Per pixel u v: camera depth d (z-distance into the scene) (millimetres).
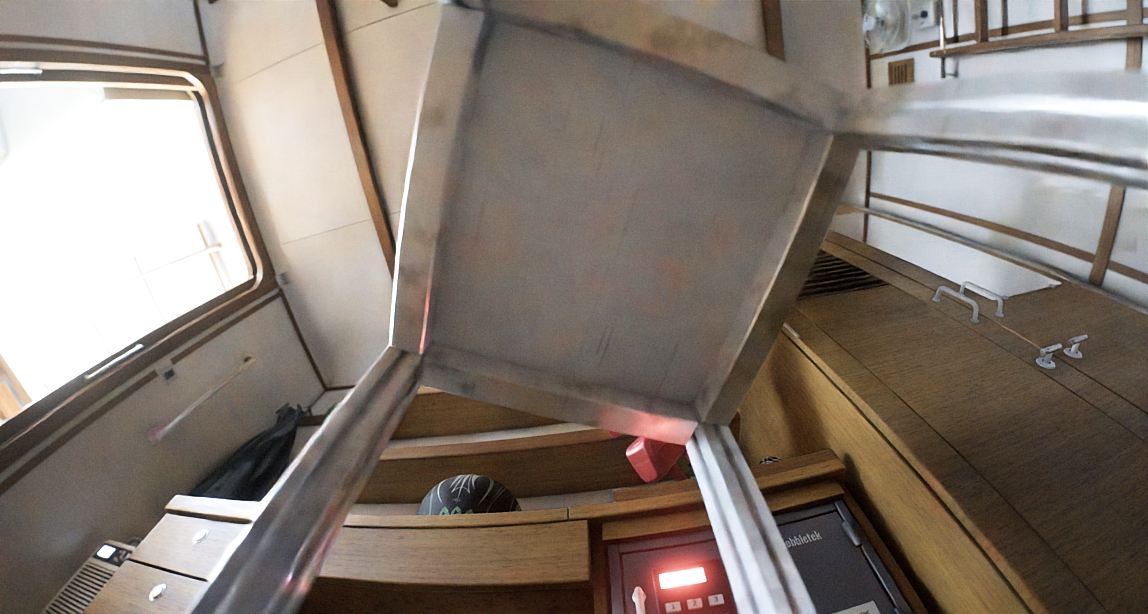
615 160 338
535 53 300
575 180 346
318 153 1531
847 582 369
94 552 629
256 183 1571
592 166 340
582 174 343
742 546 274
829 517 458
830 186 305
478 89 312
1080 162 106
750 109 315
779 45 1304
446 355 397
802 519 470
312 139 1504
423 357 381
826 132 294
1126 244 490
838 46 1321
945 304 650
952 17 829
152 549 511
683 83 309
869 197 1522
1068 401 343
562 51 299
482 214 359
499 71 306
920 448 381
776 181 341
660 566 459
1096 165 98
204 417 1199
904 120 205
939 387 459
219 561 499
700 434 401
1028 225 774
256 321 1562
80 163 1230
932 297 687
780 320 360
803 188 320
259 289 1594
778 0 1225
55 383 2201
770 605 220
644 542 497
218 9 1221
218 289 1804
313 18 1287
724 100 313
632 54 287
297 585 174
